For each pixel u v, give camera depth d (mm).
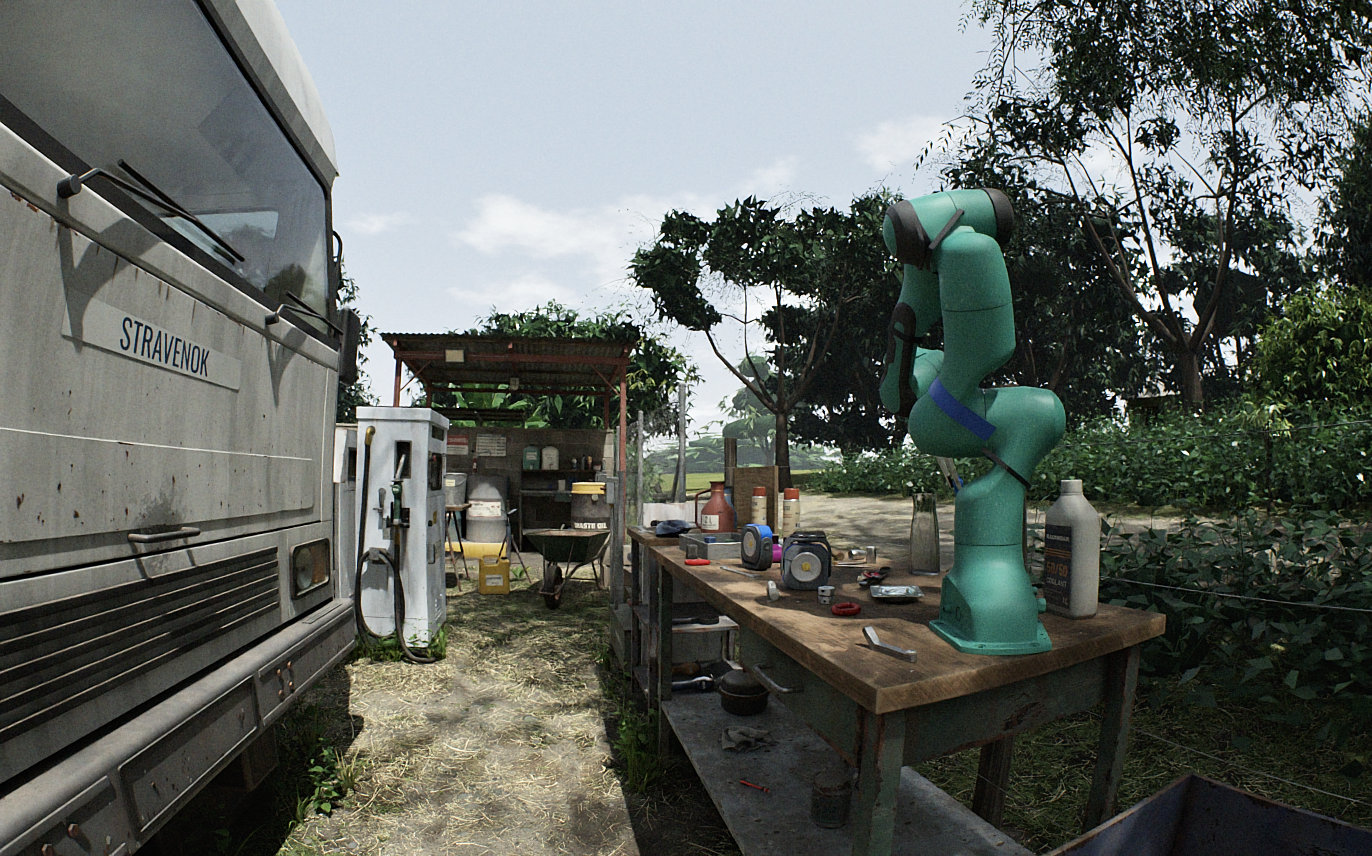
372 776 1662
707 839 1434
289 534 1503
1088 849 517
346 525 3135
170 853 894
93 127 1320
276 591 1370
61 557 597
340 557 3009
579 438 8814
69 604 593
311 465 1677
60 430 609
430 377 8465
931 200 790
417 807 1513
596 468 8582
